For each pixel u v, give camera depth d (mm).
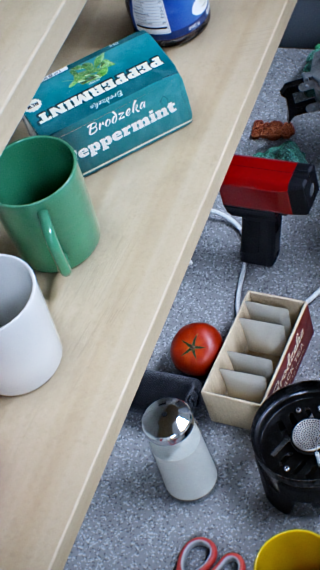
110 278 1050
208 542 1332
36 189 1087
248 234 1523
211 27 1228
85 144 1108
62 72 1135
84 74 1125
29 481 939
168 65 1107
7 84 764
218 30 1223
